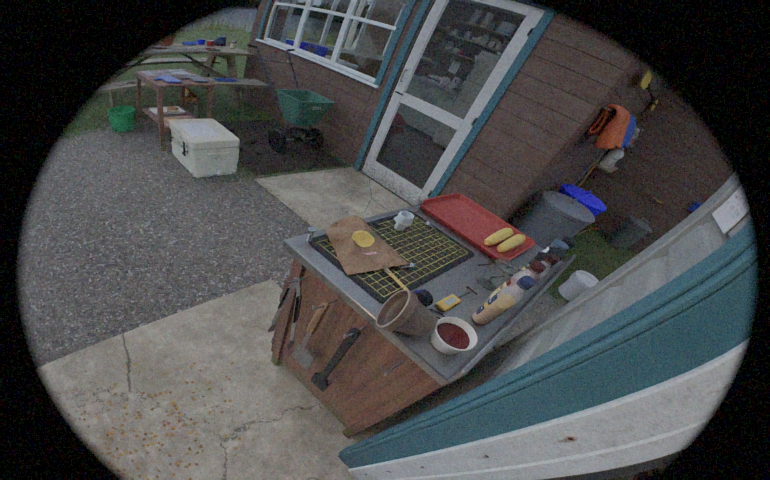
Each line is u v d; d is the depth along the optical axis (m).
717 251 0.242
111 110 2.328
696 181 3.208
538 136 1.994
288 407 1.284
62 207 1.647
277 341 1.229
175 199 2.022
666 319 0.261
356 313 0.783
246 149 2.830
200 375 1.262
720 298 0.222
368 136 2.872
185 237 1.804
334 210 2.498
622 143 2.318
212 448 1.070
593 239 3.842
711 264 0.234
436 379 0.654
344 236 0.819
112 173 2.018
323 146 3.332
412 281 0.824
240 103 3.452
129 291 1.430
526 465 0.456
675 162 3.274
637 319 0.289
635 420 0.306
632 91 1.985
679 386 0.261
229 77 3.285
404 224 0.951
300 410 1.290
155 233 1.751
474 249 1.052
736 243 0.216
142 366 1.203
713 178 3.052
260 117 3.527
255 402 1.255
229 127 3.001
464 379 0.928
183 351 1.313
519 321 2.172
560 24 1.533
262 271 1.799
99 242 1.571
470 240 1.060
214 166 2.274
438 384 0.678
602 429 0.339
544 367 0.389
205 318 1.467
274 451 1.135
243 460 1.074
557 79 1.745
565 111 1.815
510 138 2.117
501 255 1.072
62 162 1.931
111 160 2.121
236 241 1.912
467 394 0.551
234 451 1.088
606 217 4.104
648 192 3.631
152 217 1.836
